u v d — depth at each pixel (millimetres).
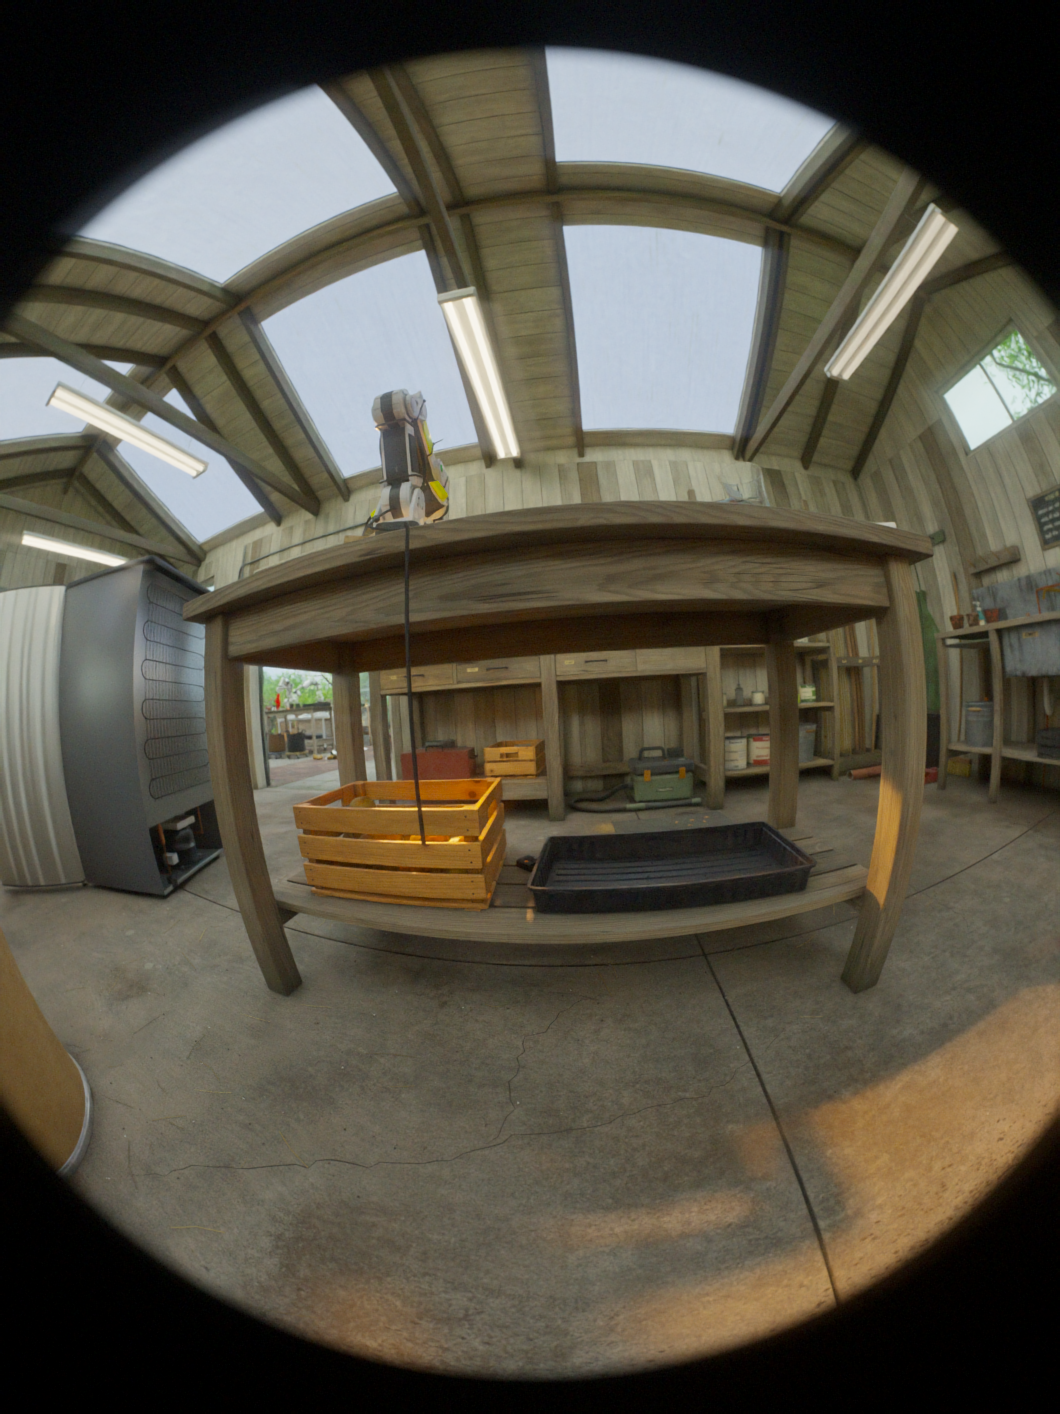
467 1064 457
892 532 369
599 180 524
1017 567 766
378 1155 246
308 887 697
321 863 686
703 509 411
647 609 881
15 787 428
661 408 2054
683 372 1755
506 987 676
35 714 535
